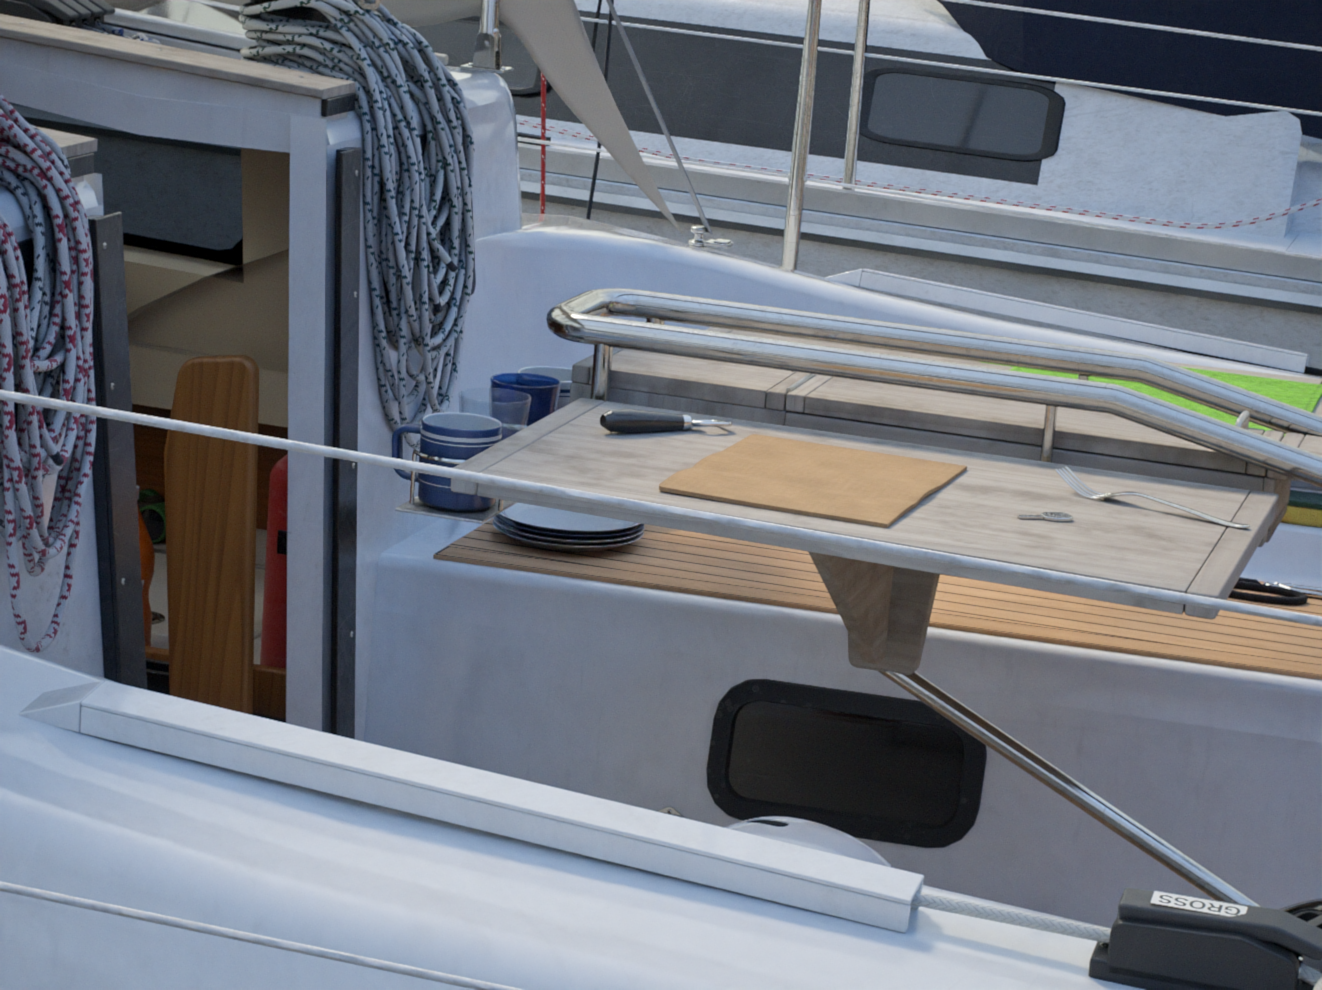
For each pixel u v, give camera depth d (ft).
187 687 13.201
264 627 13.817
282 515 13.642
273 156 15.333
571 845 7.769
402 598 13.532
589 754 13.358
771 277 15.018
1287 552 14.335
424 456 11.185
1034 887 13.000
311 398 12.924
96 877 7.643
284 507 13.629
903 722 14.066
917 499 10.107
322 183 12.788
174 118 12.964
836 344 12.584
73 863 7.665
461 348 14.334
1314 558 14.307
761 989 7.310
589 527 13.847
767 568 13.756
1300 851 12.787
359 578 13.382
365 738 13.544
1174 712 12.882
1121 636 13.149
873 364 10.971
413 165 13.167
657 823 7.765
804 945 7.498
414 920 7.482
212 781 7.959
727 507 9.899
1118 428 11.047
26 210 10.461
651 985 7.316
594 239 14.967
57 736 8.064
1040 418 11.108
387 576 13.558
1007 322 15.004
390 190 13.119
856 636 11.038
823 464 10.493
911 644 11.441
